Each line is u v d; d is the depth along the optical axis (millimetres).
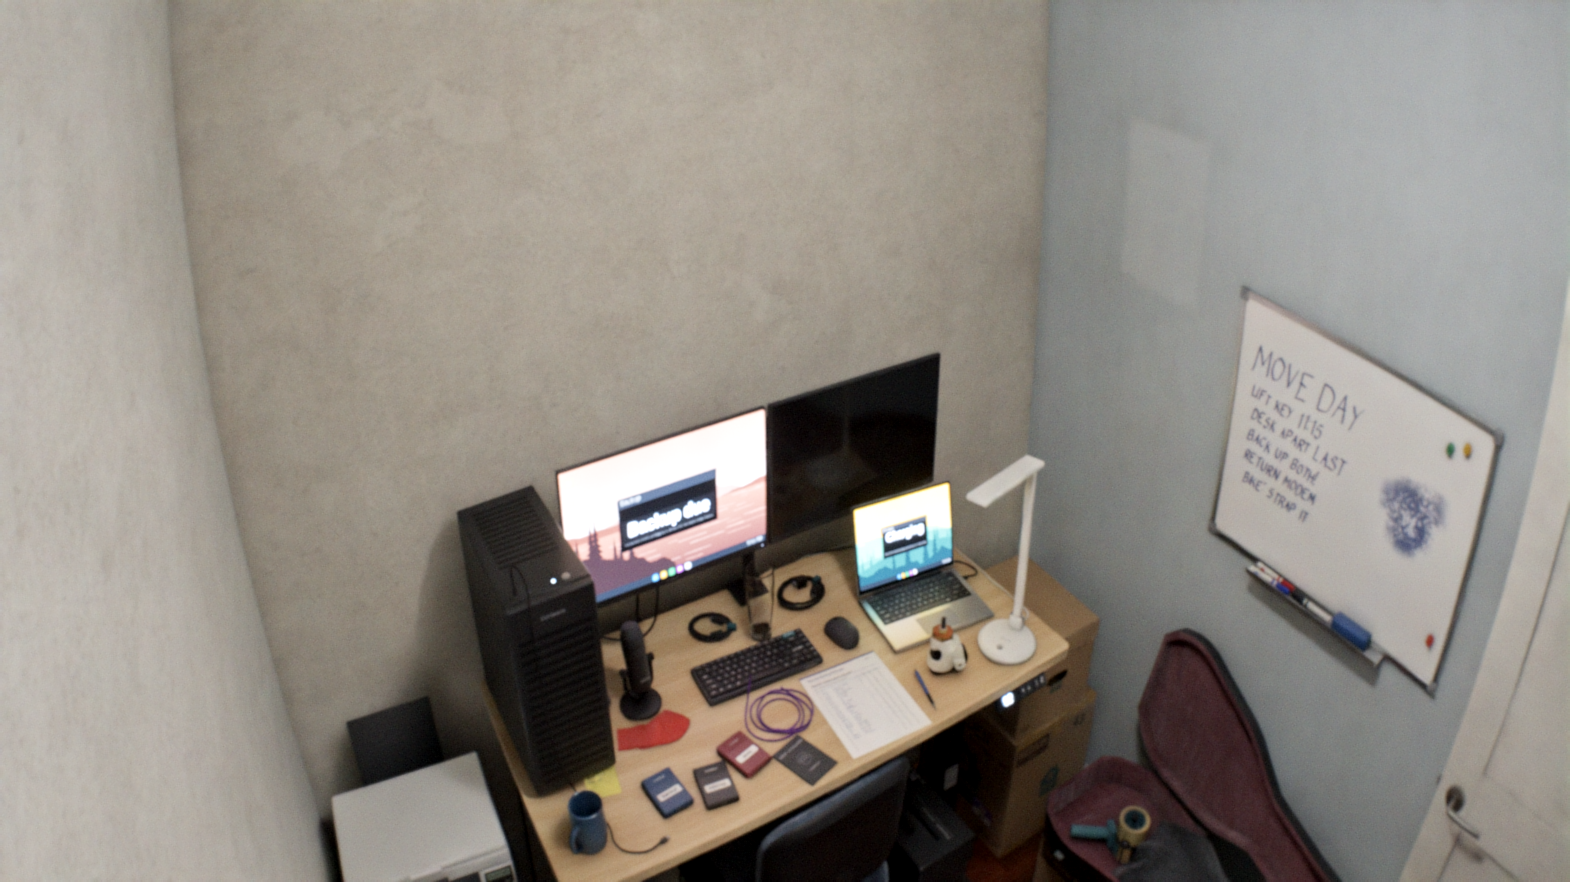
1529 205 1434
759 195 2382
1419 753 1929
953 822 2661
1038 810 3082
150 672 835
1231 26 2106
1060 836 2571
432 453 2130
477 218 2017
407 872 1884
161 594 975
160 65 1369
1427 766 1905
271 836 1367
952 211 2725
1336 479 2093
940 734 2802
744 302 2459
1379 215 1839
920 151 2598
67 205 713
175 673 962
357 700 2200
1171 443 2627
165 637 949
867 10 2365
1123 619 2937
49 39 628
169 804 777
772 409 2335
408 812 2030
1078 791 2785
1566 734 1387
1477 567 1722
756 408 2315
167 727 855
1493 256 1557
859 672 2362
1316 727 2261
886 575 2606
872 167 2532
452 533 2219
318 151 1764
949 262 2779
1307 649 2266
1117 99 2532
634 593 2298
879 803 2162
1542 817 1449
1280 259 2148
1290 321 2146
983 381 3007
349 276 1892
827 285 2578
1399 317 1844
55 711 502
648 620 2541
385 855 1915
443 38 1838
